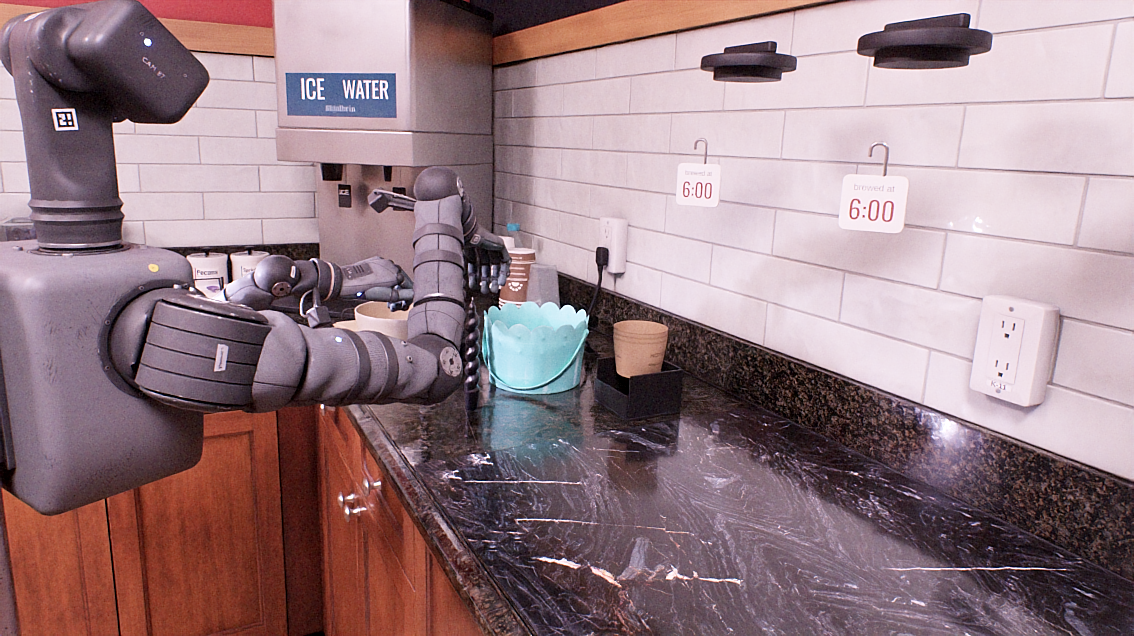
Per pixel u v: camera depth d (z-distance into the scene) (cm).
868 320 106.9
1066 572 79.3
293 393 66.6
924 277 98.4
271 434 174.7
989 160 89.5
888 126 101.7
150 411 67.6
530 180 204.2
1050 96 82.9
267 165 219.3
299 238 227.3
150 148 204.8
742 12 123.7
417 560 101.8
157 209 208.6
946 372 96.5
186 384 59.0
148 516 166.9
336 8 172.4
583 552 80.1
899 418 101.8
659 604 71.5
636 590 73.6
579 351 132.4
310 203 226.7
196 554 173.4
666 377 120.1
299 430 177.9
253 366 62.7
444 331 85.8
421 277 90.1
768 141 122.1
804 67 114.2
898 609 71.9
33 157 66.6
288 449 177.7
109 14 63.1
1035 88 84.3
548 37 186.1
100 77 65.1
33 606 160.2
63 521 159.4
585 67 173.3
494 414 119.7
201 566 174.4
